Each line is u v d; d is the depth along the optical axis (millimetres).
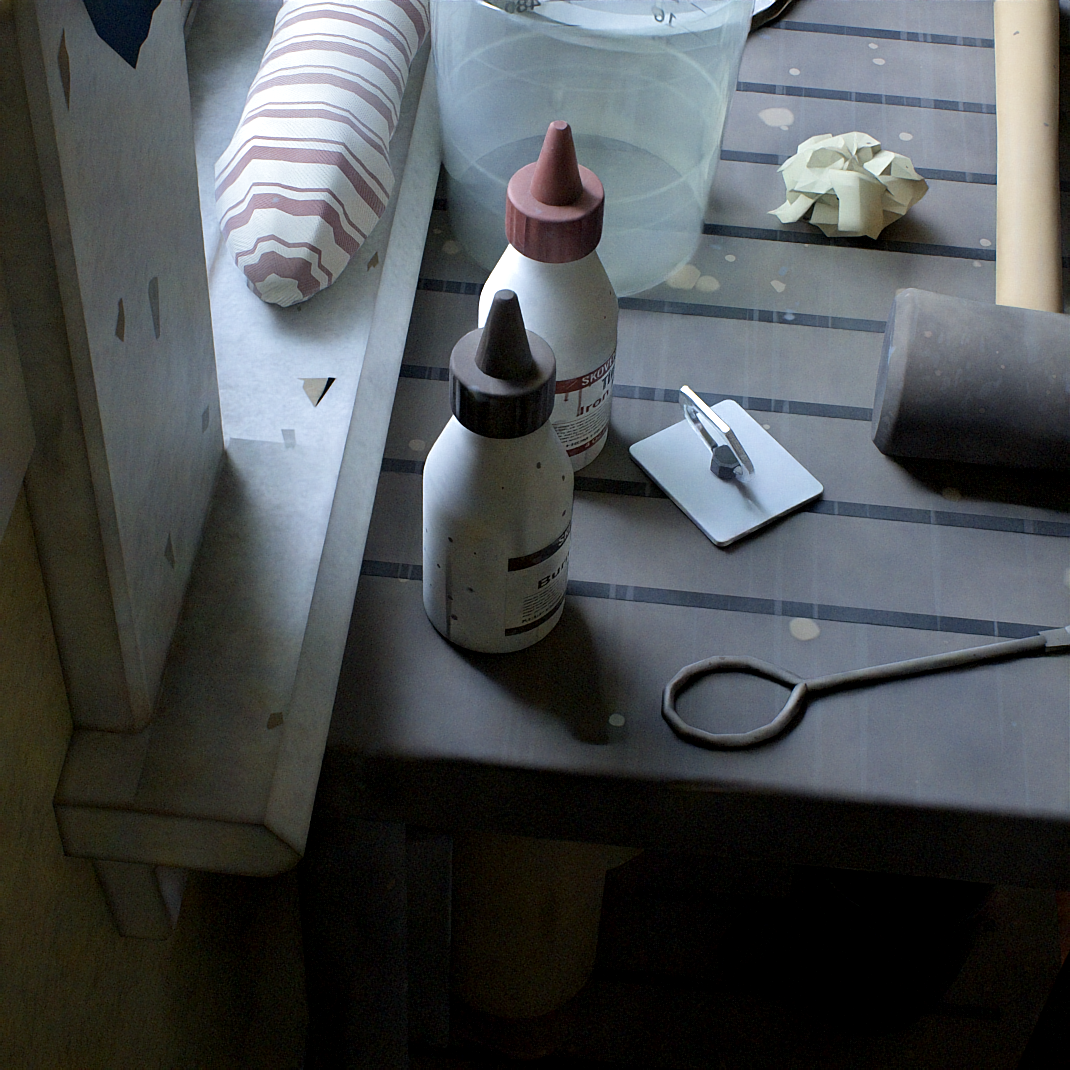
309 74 703
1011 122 788
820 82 848
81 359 467
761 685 642
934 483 701
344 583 619
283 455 640
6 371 452
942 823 620
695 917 949
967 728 634
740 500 688
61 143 428
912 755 626
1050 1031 749
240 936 897
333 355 670
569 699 636
